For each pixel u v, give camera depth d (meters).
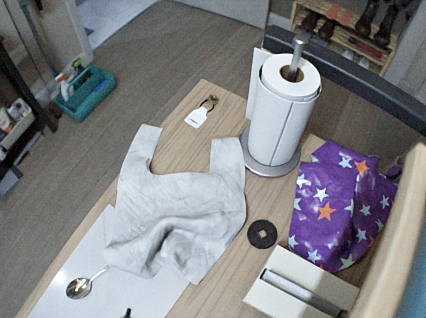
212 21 2.192
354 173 0.583
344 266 0.517
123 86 1.851
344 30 1.761
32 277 1.243
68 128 1.692
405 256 0.125
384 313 0.111
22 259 1.285
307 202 0.589
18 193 1.471
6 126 1.323
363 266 0.522
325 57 0.528
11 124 1.415
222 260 0.535
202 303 0.495
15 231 1.358
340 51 1.878
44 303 0.470
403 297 0.110
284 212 0.582
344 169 0.599
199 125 0.679
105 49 2.041
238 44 2.054
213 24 2.172
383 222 0.561
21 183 1.503
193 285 0.511
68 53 1.752
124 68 1.933
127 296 0.494
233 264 0.532
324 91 1.853
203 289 0.508
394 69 1.710
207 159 0.638
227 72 1.911
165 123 0.681
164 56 1.986
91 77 1.746
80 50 1.839
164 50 2.017
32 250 1.316
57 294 0.483
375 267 0.135
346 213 0.535
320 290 0.459
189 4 2.298
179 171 0.623
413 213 0.136
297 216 0.573
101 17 2.264
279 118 0.472
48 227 1.386
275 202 0.592
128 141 1.649
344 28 1.824
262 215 0.579
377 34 1.468
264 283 0.468
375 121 1.744
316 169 0.607
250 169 0.617
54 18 1.479
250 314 0.485
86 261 0.522
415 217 0.135
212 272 0.524
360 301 0.126
